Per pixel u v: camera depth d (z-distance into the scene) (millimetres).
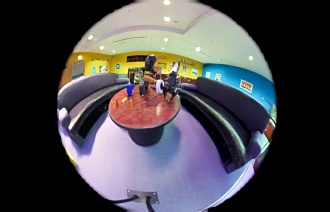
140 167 487
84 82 573
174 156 668
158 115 478
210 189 202
